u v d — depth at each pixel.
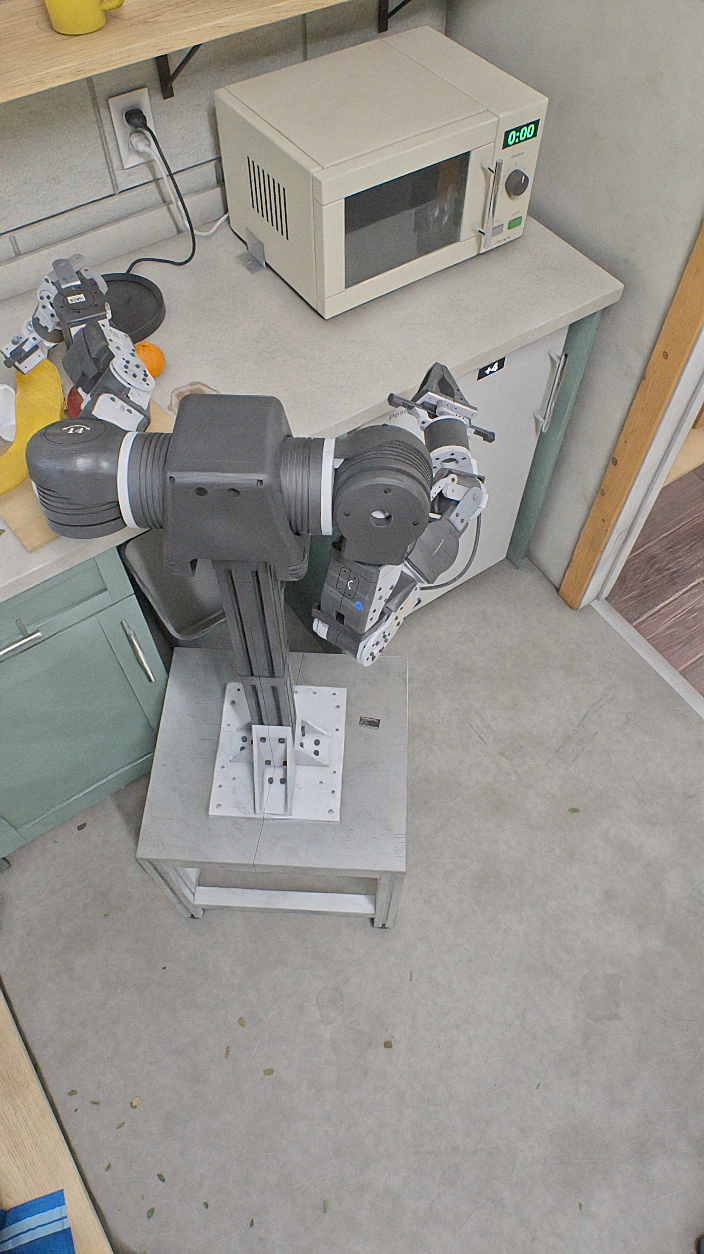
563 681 2.020
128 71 1.265
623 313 1.505
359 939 1.698
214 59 1.327
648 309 1.451
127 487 0.779
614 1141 1.502
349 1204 1.453
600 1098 1.540
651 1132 1.510
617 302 1.504
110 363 0.967
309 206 1.213
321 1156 1.493
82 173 1.341
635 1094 1.543
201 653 1.520
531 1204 1.451
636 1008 1.624
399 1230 1.432
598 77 1.299
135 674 1.471
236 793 1.365
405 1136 1.509
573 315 1.403
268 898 1.607
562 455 1.872
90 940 1.697
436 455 1.012
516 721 1.963
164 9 1.080
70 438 0.780
